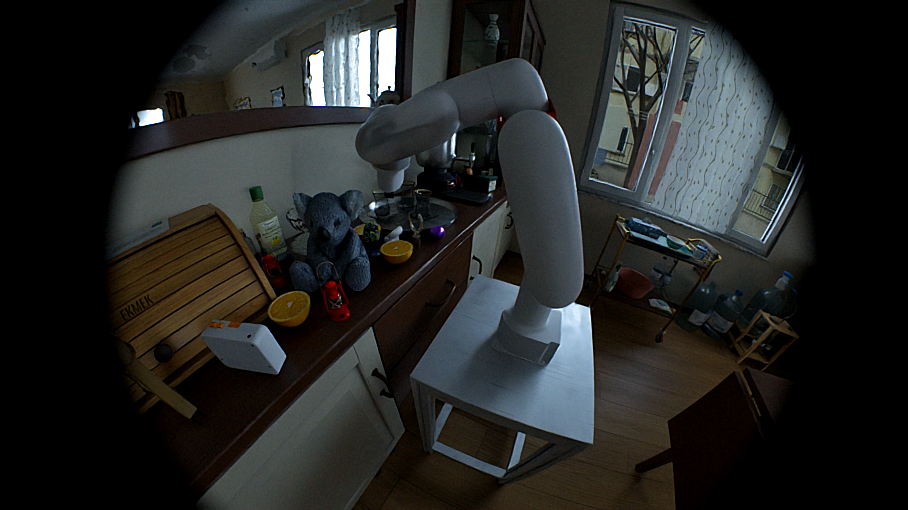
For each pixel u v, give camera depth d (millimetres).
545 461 431
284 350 301
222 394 216
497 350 496
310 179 632
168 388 139
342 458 432
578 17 1061
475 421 973
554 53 1276
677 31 817
